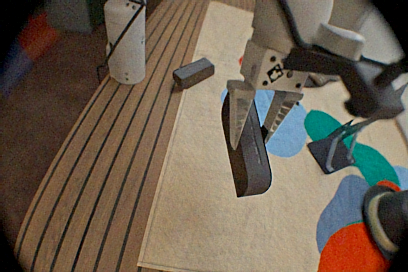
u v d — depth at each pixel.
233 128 0.258
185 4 0.920
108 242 0.323
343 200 0.490
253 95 0.220
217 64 0.683
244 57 0.222
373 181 0.558
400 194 0.425
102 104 0.478
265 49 0.180
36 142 1.168
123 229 0.341
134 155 0.425
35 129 1.212
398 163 0.648
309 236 0.414
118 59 0.468
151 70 0.587
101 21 2.065
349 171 0.554
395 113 0.105
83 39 1.833
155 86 0.554
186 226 0.370
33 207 0.318
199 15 0.879
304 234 0.414
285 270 0.363
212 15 0.910
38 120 1.253
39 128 1.224
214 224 0.384
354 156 0.596
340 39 0.138
